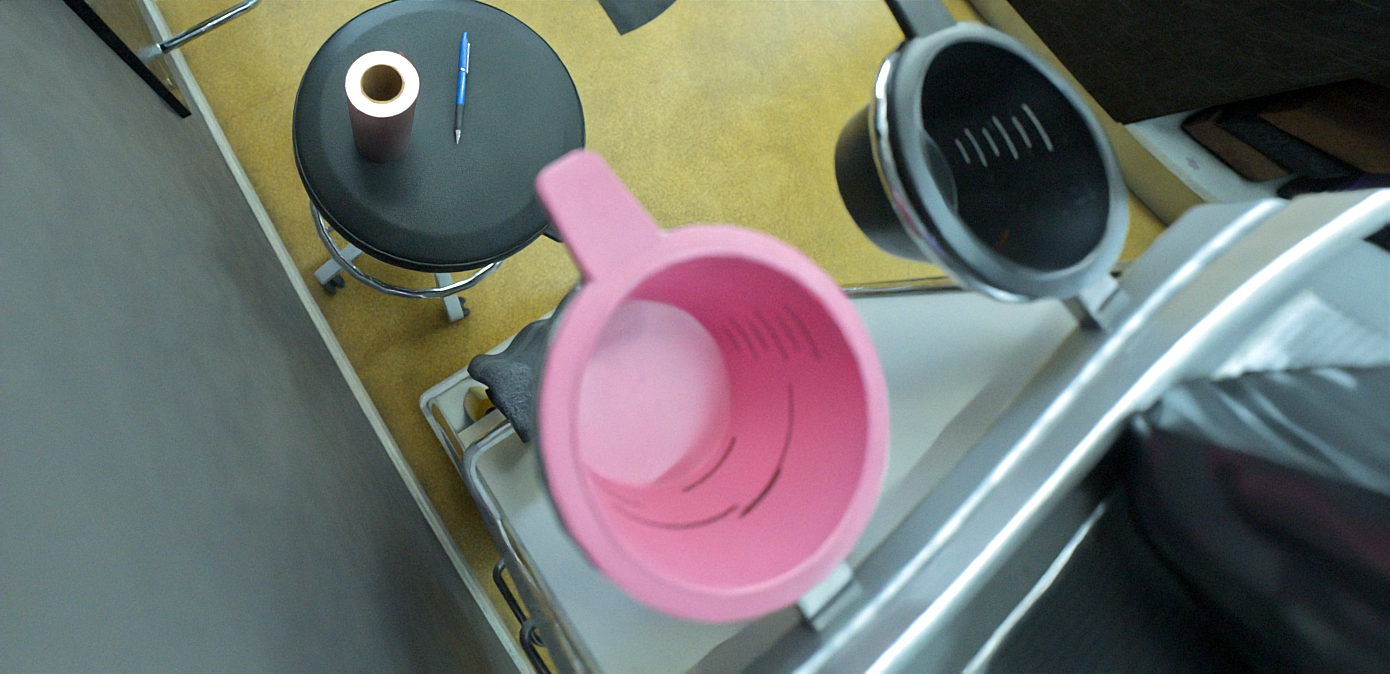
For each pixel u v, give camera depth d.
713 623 0.171
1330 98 0.879
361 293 0.989
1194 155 0.969
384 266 1.004
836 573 0.129
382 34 0.521
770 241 0.150
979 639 0.117
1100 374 0.135
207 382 0.309
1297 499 0.100
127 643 0.132
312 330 0.833
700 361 0.190
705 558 0.139
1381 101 0.874
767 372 0.172
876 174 0.183
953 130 0.207
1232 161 0.948
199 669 0.152
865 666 0.109
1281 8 0.793
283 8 1.155
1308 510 0.099
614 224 0.151
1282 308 0.143
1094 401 0.129
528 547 0.296
